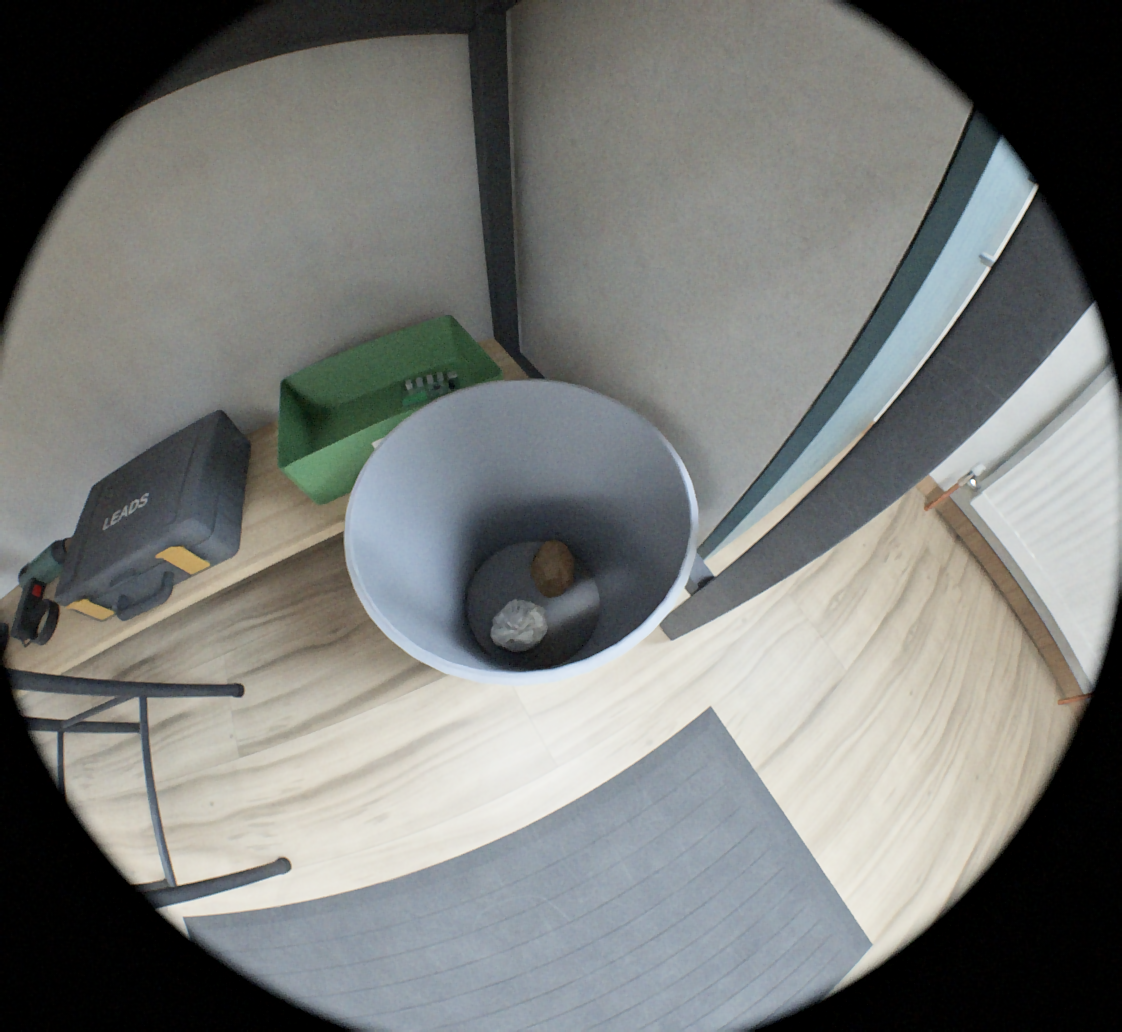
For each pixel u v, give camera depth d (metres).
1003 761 0.244
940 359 0.088
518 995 0.168
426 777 0.356
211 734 0.334
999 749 0.262
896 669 0.411
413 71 0.231
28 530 0.240
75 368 0.216
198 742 0.320
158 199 0.179
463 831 0.316
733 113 0.143
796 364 0.218
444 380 0.520
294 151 0.244
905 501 0.635
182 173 0.178
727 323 0.258
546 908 0.252
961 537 0.564
